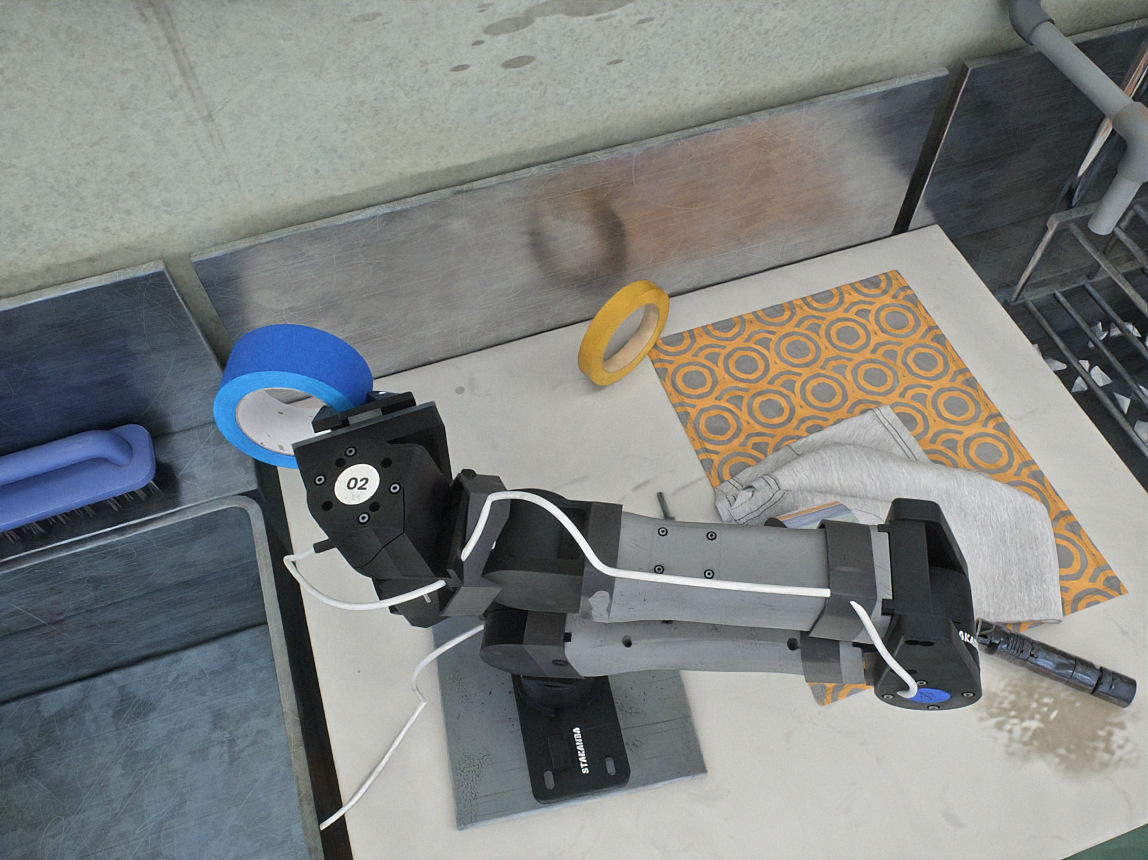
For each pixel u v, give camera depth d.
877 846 0.697
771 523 0.763
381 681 0.775
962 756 0.731
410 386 0.942
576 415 0.918
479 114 0.809
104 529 0.860
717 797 0.719
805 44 0.865
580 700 0.731
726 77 0.866
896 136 0.914
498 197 0.809
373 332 0.894
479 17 0.736
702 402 0.921
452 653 0.775
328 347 0.706
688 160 0.848
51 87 0.669
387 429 0.631
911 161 0.952
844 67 0.904
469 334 0.943
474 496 0.555
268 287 0.805
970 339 0.959
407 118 0.789
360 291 0.845
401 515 0.509
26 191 0.727
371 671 0.780
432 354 0.949
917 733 0.742
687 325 0.977
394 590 0.567
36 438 0.859
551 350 0.963
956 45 0.928
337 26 0.703
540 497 0.531
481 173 0.863
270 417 0.757
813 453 0.842
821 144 0.888
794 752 0.736
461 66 0.766
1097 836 0.697
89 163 0.726
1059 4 0.929
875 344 0.957
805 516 0.738
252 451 0.743
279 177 0.794
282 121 0.752
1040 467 0.874
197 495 0.877
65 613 0.924
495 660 0.660
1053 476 0.868
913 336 0.962
